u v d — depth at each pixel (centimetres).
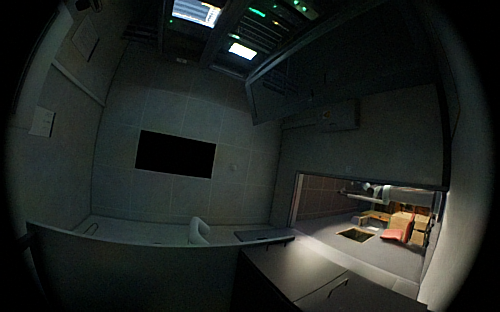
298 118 268.9
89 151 144.1
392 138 129.1
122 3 97.6
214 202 245.2
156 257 56.3
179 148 216.7
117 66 162.6
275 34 116.8
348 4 63.7
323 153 212.9
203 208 236.8
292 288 46.9
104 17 83.7
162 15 87.2
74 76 81.4
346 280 45.4
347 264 131.4
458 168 47.8
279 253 74.4
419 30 37.7
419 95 100.7
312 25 97.8
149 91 191.0
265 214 292.7
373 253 175.7
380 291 38.5
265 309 48.6
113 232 138.7
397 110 124.2
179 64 208.1
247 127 268.3
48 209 68.2
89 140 140.2
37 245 26.9
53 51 22.5
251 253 71.6
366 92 79.3
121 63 165.3
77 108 101.4
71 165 106.4
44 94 52.2
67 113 86.9
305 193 343.0
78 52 73.7
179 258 61.3
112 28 107.7
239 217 266.8
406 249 171.4
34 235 26.0
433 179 87.0
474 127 22.9
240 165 264.7
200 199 234.4
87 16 60.8
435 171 86.1
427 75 44.3
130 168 184.7
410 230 170.3
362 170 157.8
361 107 165.3
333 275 54.4
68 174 101.6
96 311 37.3
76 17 50.1
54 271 29.7
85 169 138.0
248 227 262.6
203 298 66.3
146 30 150.6
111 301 42.9
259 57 155.3
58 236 34.2
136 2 124.0
